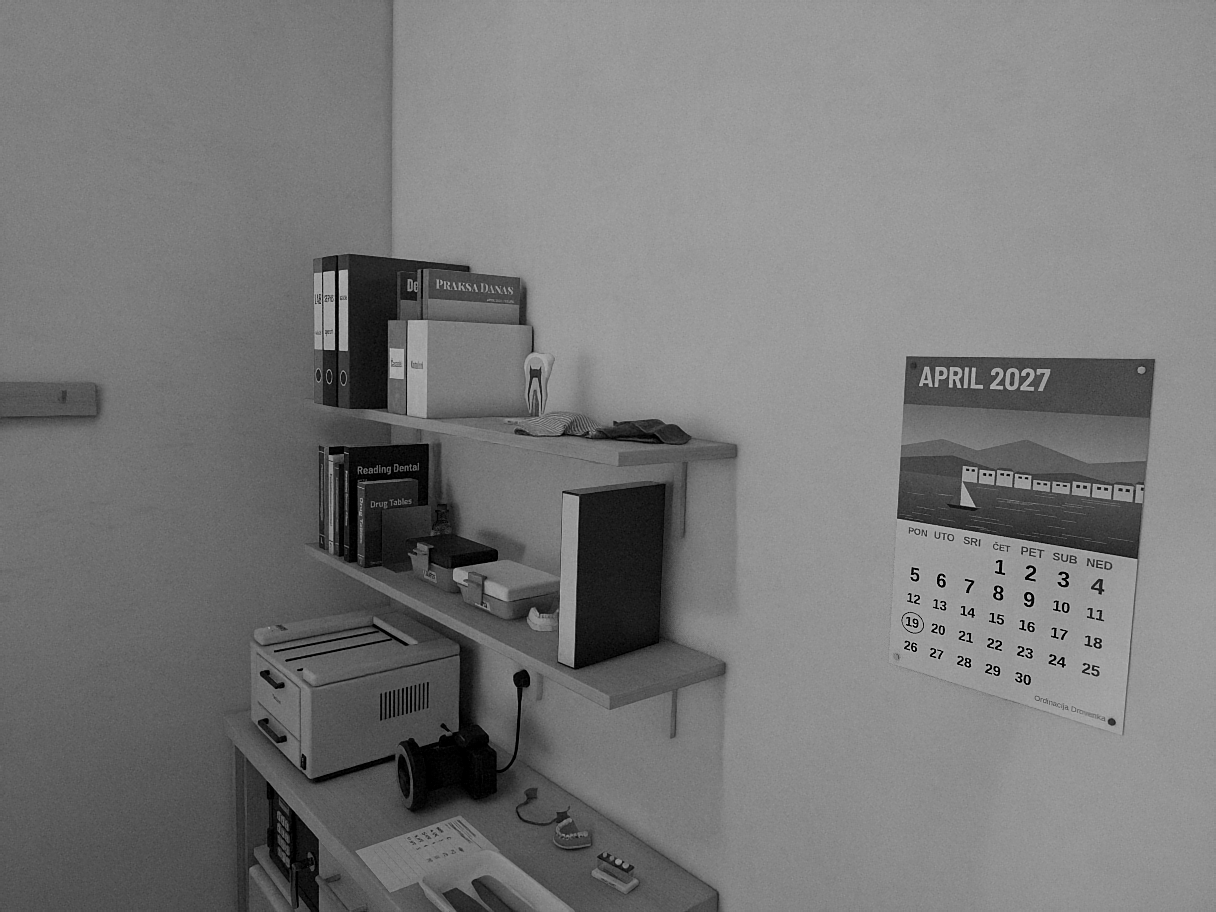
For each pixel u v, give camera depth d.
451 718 1.982
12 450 1.789
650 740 1.594
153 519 1.975
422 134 2.120
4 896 1.868
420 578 1.864
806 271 1.280
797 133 1.280
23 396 1.777
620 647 1.447
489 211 1.913
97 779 1.960
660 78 1.490
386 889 1.452
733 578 1.419
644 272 1.544
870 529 1.219
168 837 2.074
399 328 1.732
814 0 1.246
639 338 1.563
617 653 1.443
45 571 1.850
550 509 1.795
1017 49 1.034
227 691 2.125
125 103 1.850
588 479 1.694
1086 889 1.021
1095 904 1.014
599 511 1.377
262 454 2.116
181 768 2.075
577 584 1.360
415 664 1.912
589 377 1.676
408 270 1.881
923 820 1.179
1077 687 1.015
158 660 2.015
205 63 1.940
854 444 1.232
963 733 1.128
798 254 1.289
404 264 1.874
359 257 1.807
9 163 1.733
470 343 1.710
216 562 2.075
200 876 2.133
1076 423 1.002
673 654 1.463
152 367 1.939
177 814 2.081
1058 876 1.045
